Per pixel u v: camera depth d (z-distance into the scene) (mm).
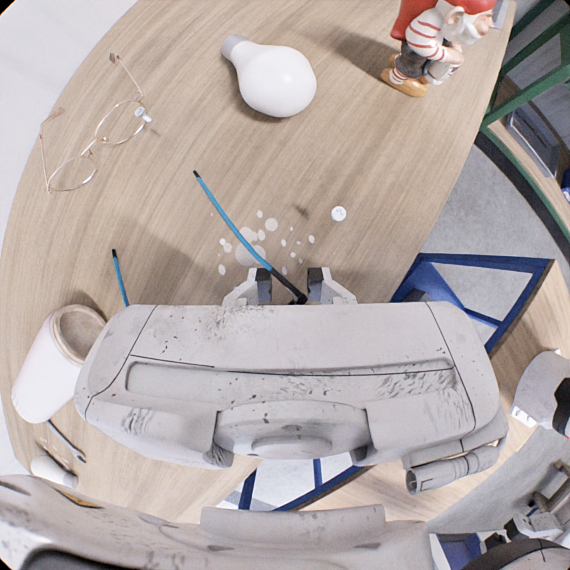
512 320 334
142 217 185
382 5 142
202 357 95
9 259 197
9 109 111
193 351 97
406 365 93
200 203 183
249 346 100
